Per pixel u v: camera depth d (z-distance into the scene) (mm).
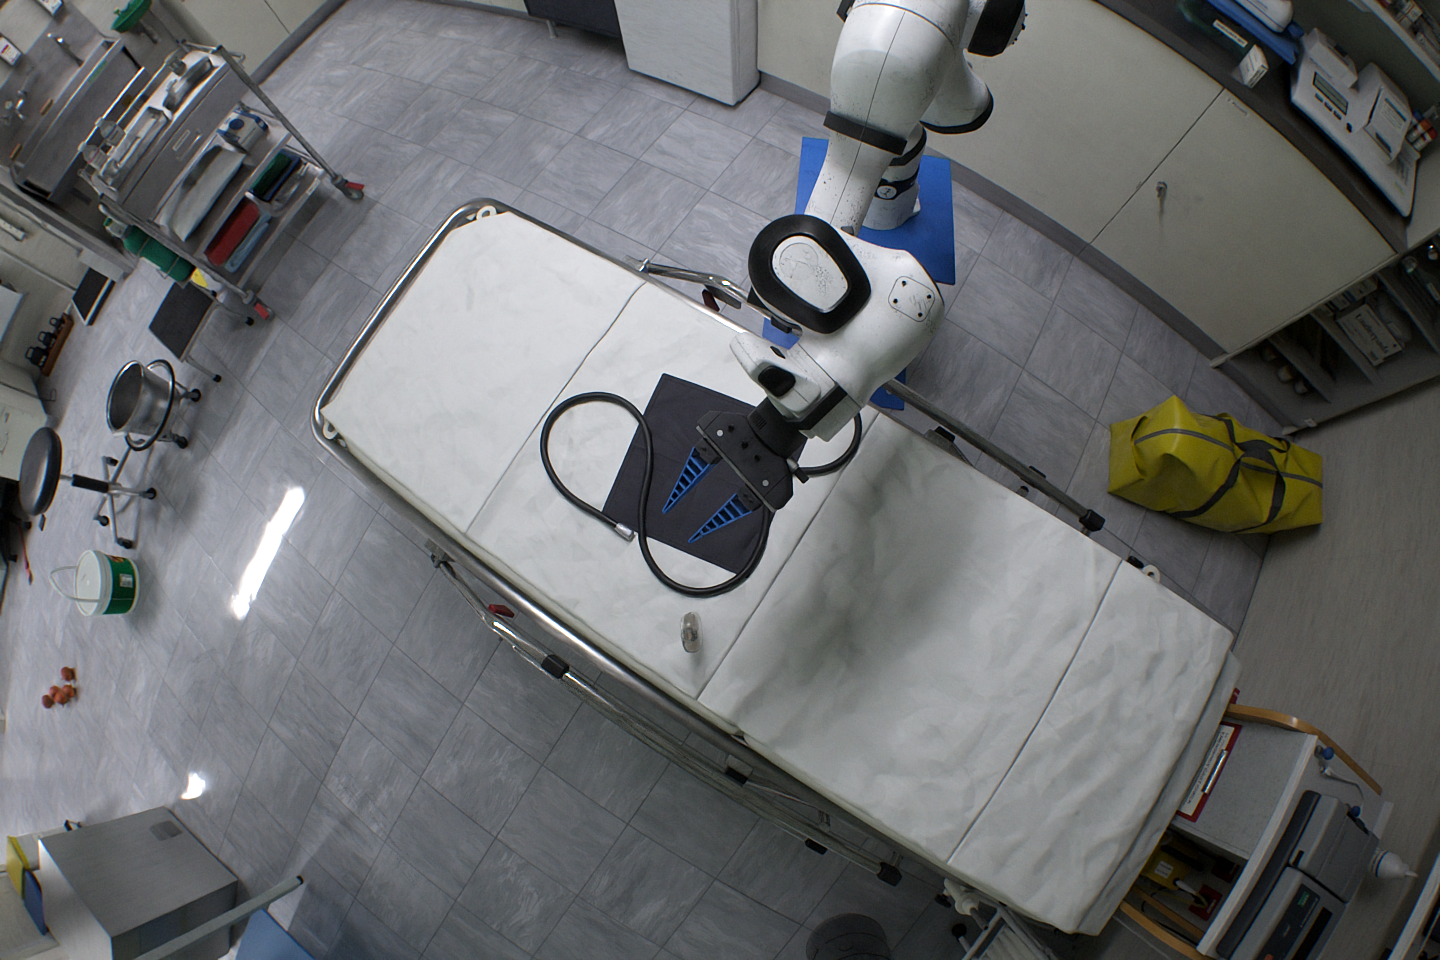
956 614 899
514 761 1565
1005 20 438
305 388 1786
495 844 1523
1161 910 1074
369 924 1476
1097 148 1297
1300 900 550
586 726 1576
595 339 1035
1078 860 742
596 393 1007
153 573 1703
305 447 1749
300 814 1544
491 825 1534
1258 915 592
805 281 468
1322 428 1473
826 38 1505
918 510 957
